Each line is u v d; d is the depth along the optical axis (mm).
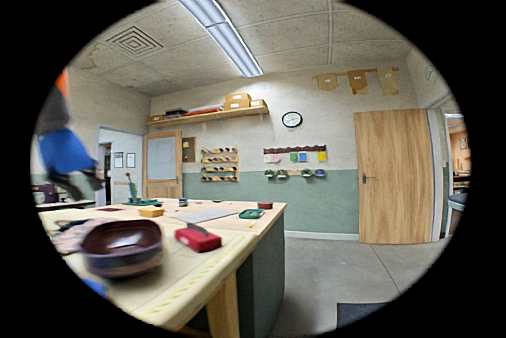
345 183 2467
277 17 1669
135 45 1952
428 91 1880
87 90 2455
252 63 2459
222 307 548
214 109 2836
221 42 1985
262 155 2855
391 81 2268
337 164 2511
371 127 2265
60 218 773
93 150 2585
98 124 2646
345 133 2495
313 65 2614
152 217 950
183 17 1612
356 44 2056
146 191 3374
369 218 2223
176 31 1822
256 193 2857
